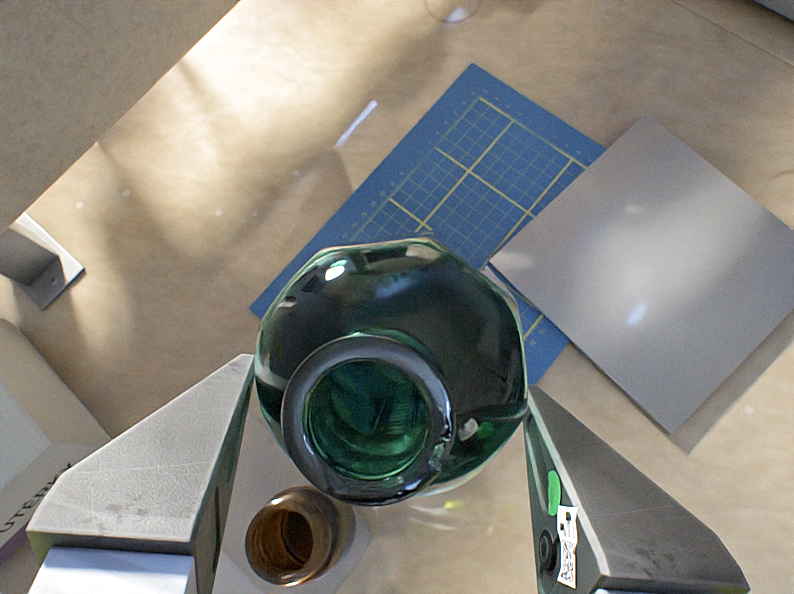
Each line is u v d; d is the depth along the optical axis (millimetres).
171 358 412
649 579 106
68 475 109
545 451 139
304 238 428
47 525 99
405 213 423
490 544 363
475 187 424
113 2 340
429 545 366
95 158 461
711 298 384
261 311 412
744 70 435
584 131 432
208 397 136
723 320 380
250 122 458
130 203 448
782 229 393
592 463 133
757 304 382
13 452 330
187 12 384
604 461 135
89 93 365
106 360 416
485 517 368
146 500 106
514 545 362
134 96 393
